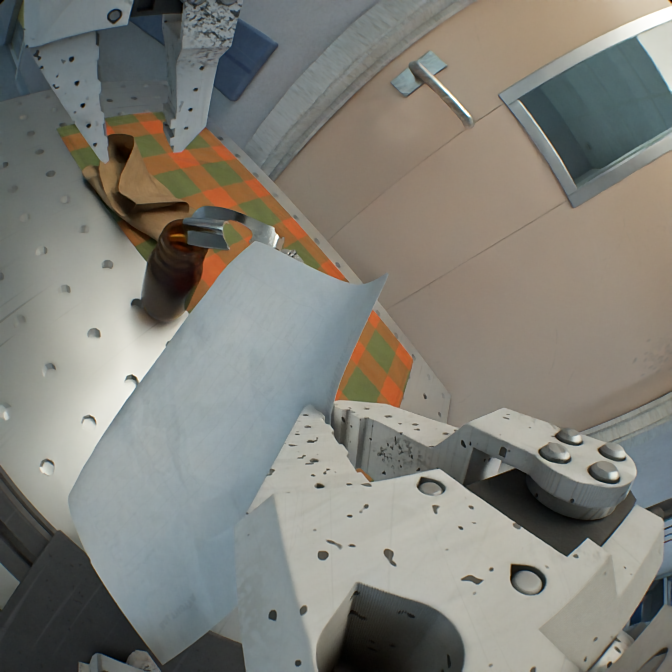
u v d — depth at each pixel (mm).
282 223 411
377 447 82
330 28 291
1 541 58
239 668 105
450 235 498
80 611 69
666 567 660
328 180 525
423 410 465
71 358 164
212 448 128
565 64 217
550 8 154
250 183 400
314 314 138
